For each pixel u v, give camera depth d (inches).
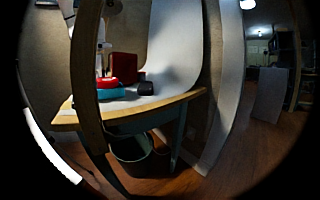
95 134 3.97
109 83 8.58
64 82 17.03
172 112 12.57
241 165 11.79
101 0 4.09
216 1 15.09
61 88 16.15
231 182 7.75
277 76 26.56
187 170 15.03
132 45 32.80
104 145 4.23
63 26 15.71
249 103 52.96
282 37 38.14
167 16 25.08
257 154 12.76
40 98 10.18
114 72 12.48
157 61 28.22
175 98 10.96
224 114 13.10
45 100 11.47
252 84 110.43
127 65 14.03
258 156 11.81
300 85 20.76
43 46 11.58
